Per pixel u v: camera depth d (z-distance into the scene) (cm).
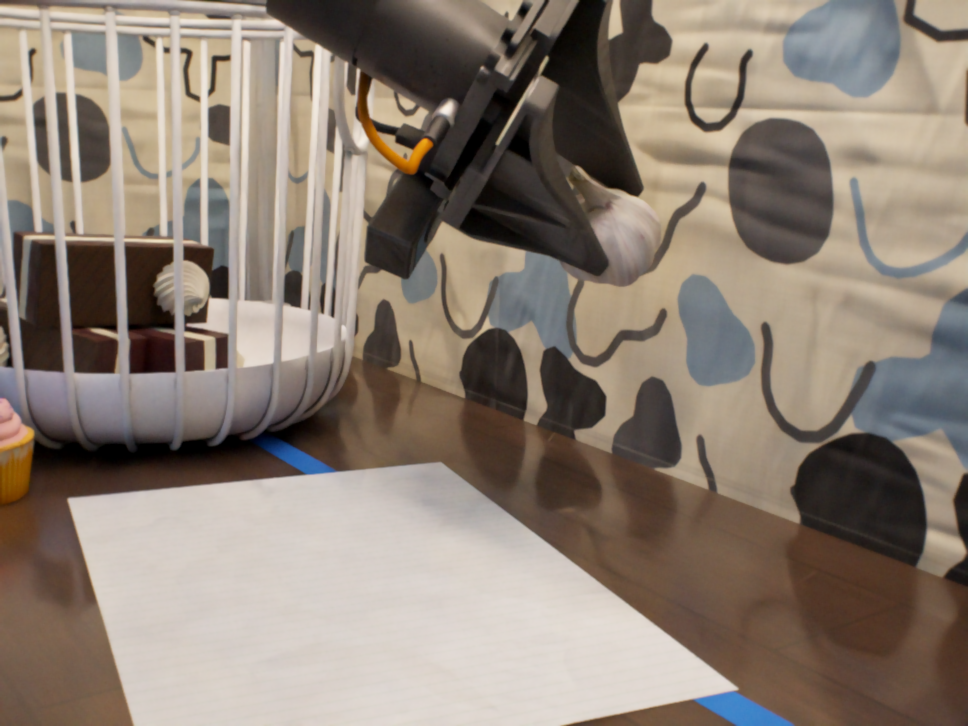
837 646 47.8
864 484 58.3
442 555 55.8
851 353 58.2
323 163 69.2
